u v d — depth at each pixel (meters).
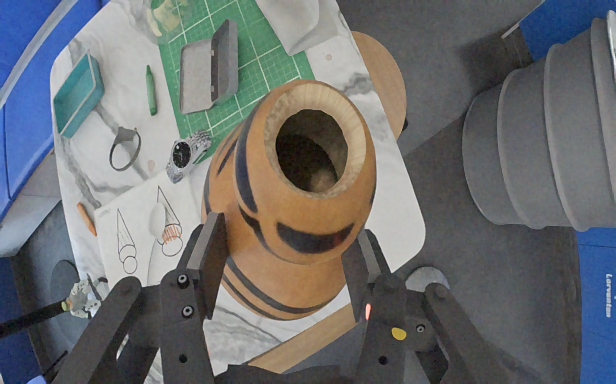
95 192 0.335
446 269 1.110
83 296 0.270
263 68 0.359
